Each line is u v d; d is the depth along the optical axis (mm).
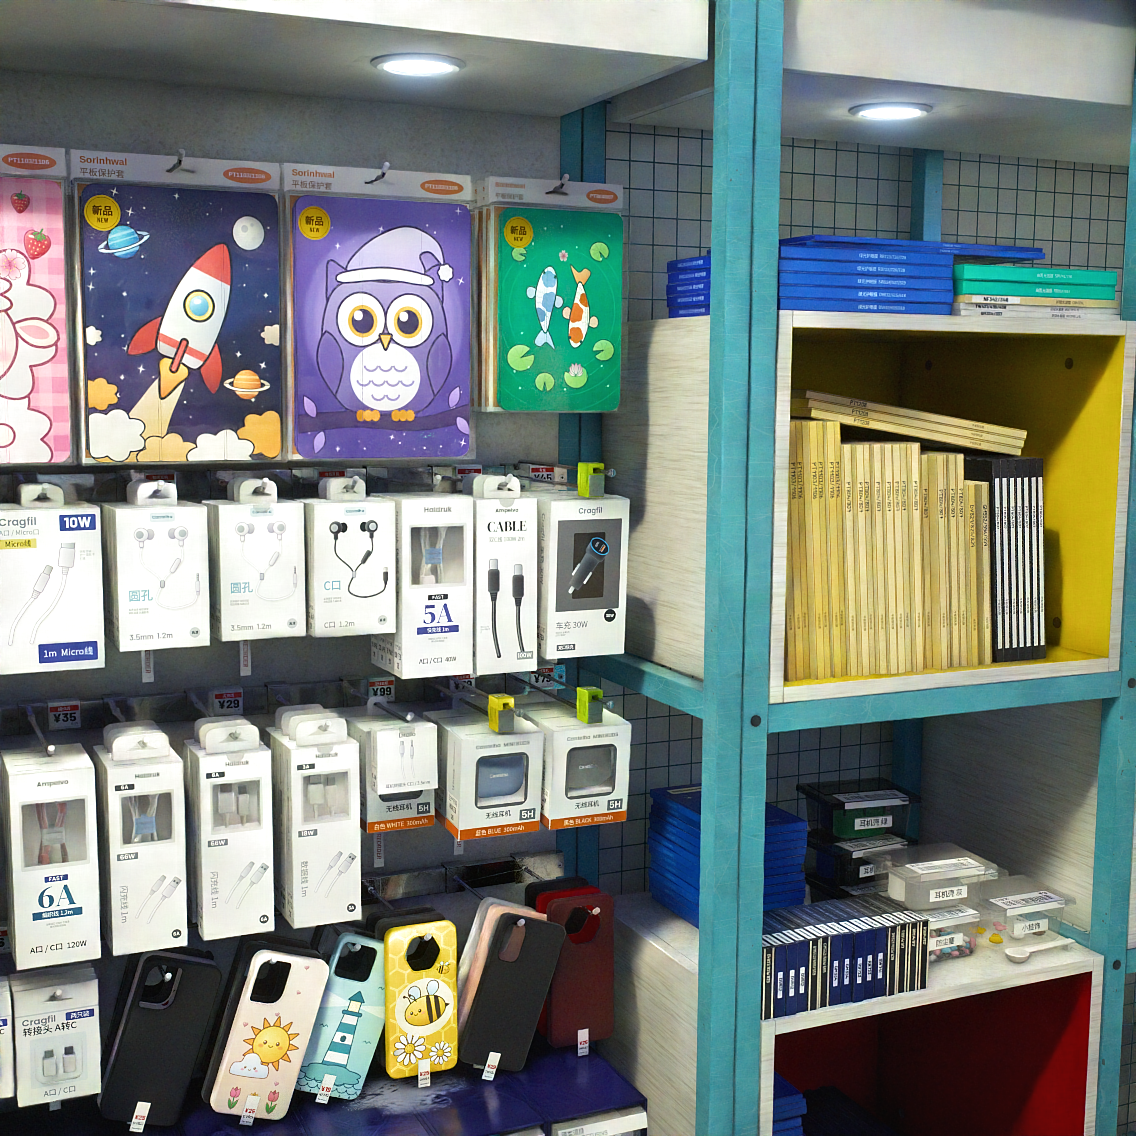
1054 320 1613
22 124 1522
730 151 1426
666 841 1880
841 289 1511
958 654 1637
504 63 1464
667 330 1679
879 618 1584
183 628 1419
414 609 1516
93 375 1388
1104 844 1746
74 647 1383
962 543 1621
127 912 1438
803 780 2091
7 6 1253
